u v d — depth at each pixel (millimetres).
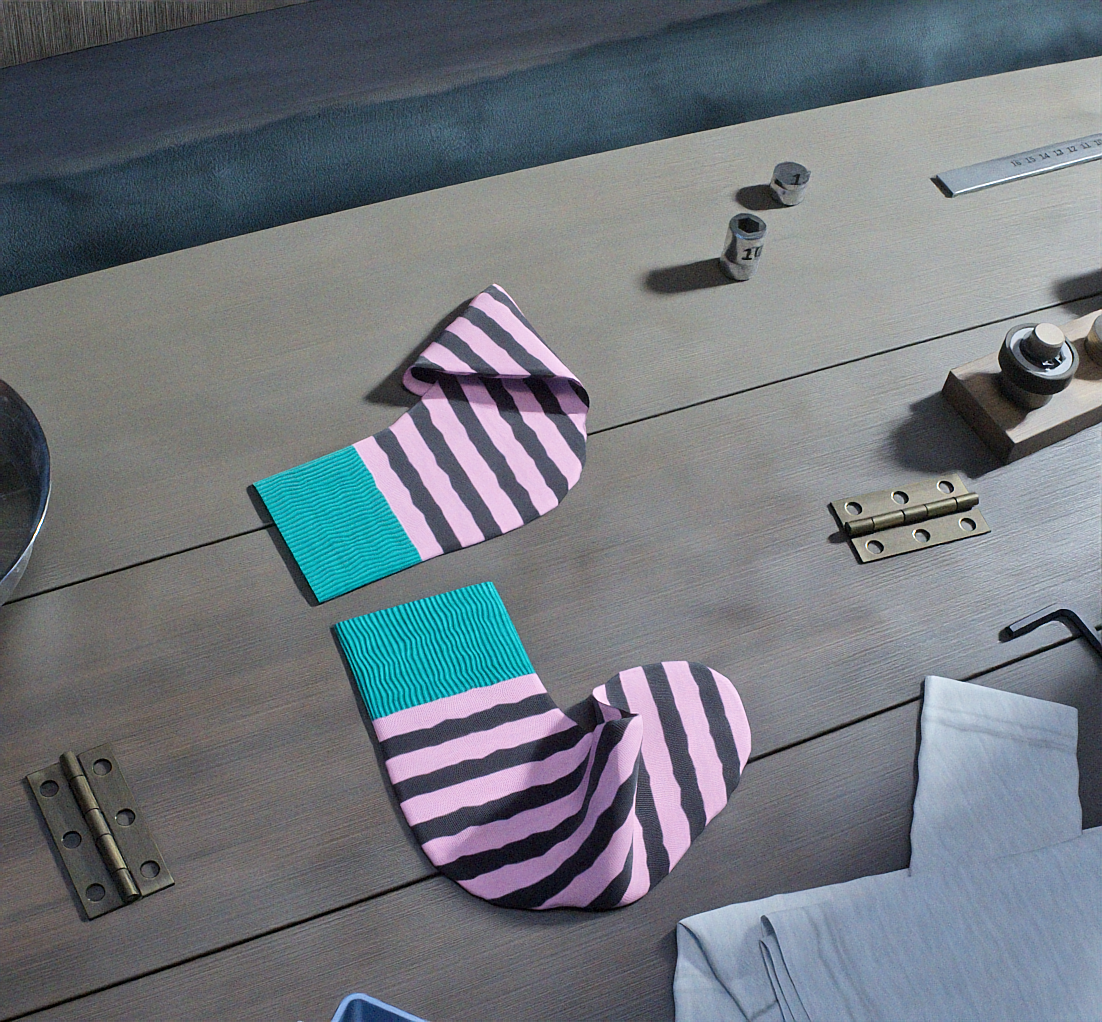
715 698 665
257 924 593
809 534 723
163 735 634
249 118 759
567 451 733
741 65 867
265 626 667
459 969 591
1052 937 608
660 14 815
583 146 867
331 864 610
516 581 693
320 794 626
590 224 823
